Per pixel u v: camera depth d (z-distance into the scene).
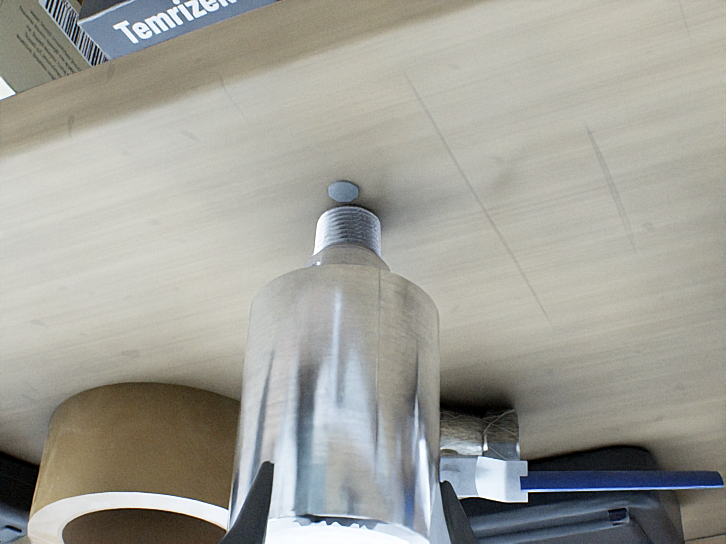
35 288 0.403
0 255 0.387
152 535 0.510
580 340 0.420
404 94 0.319
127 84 0.338
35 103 0.354
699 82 0.312
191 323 0.418
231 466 0.448
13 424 0.488
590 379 0.443
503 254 0.379
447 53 0.306
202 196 0.358
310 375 0.301
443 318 0.411
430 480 0.299
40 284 0.401
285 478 0.286
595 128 0.328
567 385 0.447
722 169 0.341
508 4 0.292
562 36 0.300
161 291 0.402
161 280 0.397
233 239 0.376
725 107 0.319
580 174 0.345
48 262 0.390
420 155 0.340
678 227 0.364
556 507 0.480
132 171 0.349
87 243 0.380
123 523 0.508
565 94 0.317
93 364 0.445
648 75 0.310
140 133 0.335
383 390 0.301
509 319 0.410
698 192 0.350
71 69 1.034
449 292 0.398
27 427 0.490
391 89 0.318
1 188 0.358
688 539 0.568
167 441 0.440
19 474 0.509
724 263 0.379
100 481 0.431
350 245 0.347
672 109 0.321
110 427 0.445
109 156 0.344
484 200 0.356
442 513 0.256
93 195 0.359
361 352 0.305
